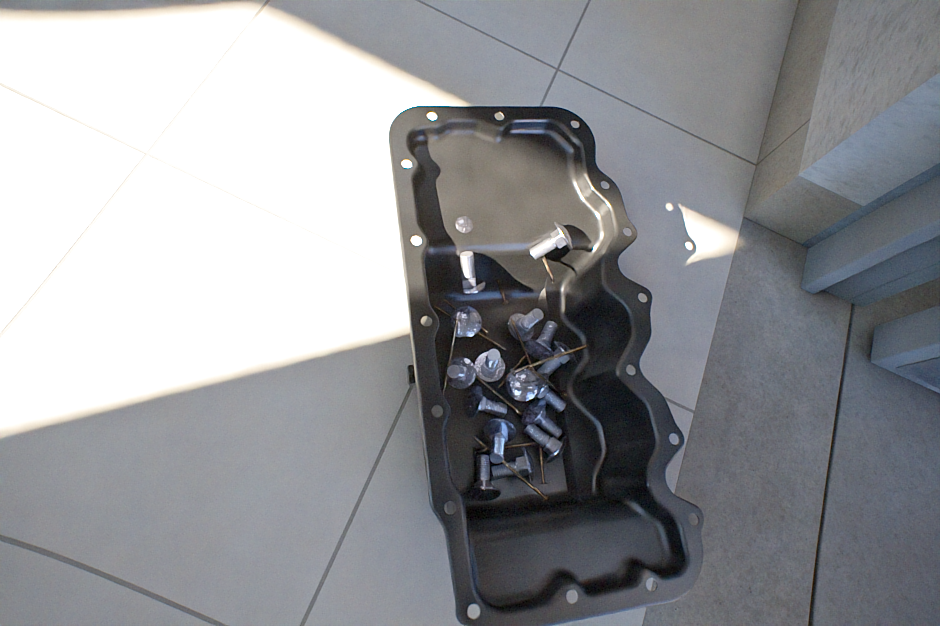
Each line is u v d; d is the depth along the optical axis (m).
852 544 0.576
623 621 0.511
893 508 0.598
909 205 0.561
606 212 0.551
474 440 0.537
